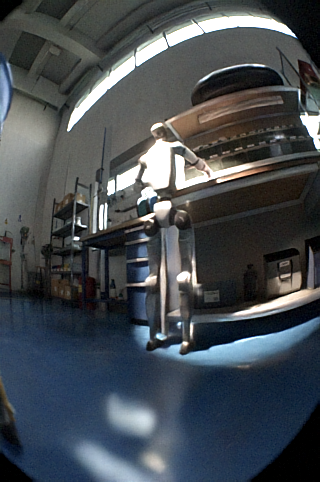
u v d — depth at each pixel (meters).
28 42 2.860
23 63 3.781
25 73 4.246
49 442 0.181
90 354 0.903
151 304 1.077
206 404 0.395
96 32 3.960
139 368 0.759
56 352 0.825
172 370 0.709
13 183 4.484
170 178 1.099
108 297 2.748
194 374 0.631
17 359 0.554
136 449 0.240
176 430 0.304
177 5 2.774
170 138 2.422
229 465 0.104
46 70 4.926
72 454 0.176
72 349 0.933
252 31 1.281
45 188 5.654
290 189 0.995
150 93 2.845
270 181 0.964
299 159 0.659
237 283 1.529
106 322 1.862
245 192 1.176
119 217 2.778
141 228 1.805
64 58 4.732
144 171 1.306
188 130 1.950
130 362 0.833
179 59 2.494
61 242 4.161
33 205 5.190
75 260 3.602
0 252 3.933
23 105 4.543
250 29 1.300
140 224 1.881
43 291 4.801
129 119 3.099
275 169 0.816
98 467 0.158
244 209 1.501
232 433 0.213
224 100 1.382
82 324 1.663
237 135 1.539
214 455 0.163
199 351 0.889
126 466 0.176
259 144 1.331
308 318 0.585
